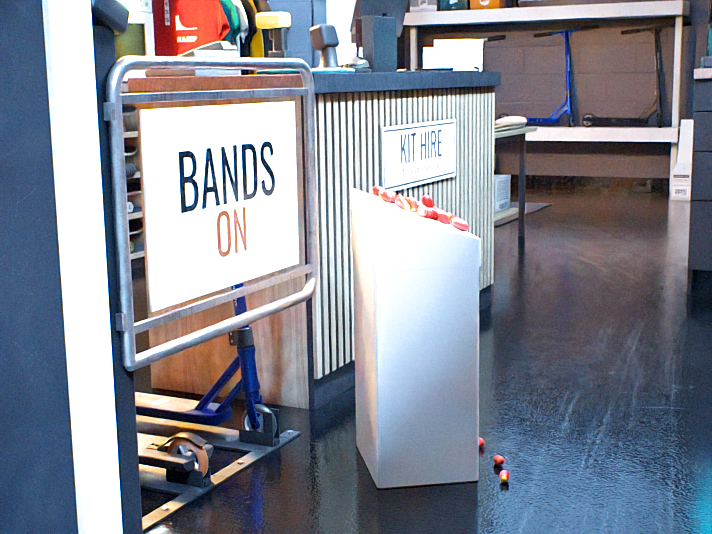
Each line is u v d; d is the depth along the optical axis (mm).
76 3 1616
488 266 4167
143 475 2463
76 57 1624
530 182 8806
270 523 2199
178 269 1964
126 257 1813
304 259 2878
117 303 1832
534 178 8785
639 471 2450
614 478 2411
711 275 4414
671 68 8162
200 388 3108
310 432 2760
